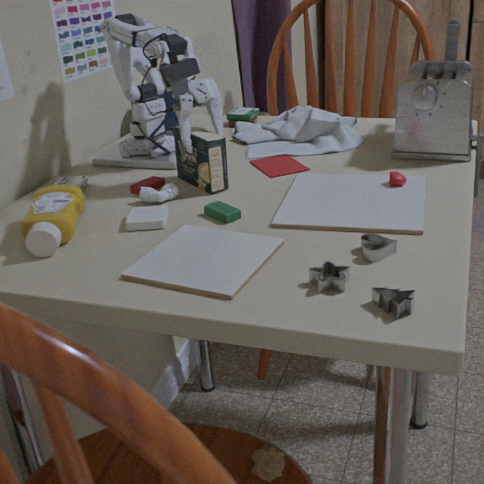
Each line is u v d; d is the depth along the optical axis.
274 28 1.987
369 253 0.747
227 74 1.893
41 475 0.882
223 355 1.854
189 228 0.859
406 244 0.787
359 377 1.721
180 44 0.973
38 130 1.085
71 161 1.183
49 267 0.797
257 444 0.906
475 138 1.089
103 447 0.925
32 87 1.061
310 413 1.605
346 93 1.743
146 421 0.319
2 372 0.905
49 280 0.766
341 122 1.237
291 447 1.504
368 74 1.713
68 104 1.159
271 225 0.858
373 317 0.645
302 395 1.670
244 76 2.004
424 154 1.056
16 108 1.028
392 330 0.622
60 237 0.831
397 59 2.780
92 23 1.208
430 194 0.926
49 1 1.082
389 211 0.864
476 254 2.305
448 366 0.593
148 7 1.408
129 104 1.366
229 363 1.817
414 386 1.484
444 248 0.770
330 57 1.723
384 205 0.884
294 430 1.555
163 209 0.907
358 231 0.828
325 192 0.943
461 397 1.621
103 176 1.099
